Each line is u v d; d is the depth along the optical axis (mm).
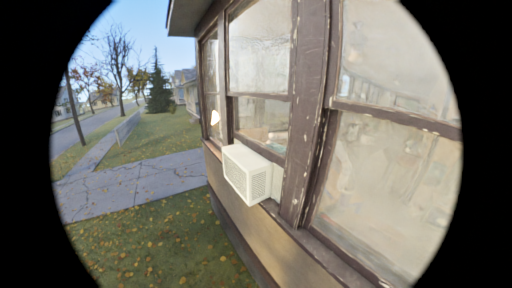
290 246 909
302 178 706
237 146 1279
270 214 982
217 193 2407
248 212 1398
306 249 728
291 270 957
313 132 597
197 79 2032
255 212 1257
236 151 1179
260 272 1456
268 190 1085
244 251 1812
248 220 1449
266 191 1076
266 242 1208
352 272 566
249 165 970
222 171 1838
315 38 472
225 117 1379
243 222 1611
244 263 2008
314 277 746
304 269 825
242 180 1023
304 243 755
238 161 1020
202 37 1610
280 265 1087
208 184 2746
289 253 940
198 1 1079
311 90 555
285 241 949
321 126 611
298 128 661
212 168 2293
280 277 1142
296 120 660
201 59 1857
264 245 1264
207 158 2444
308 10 451
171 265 1874
